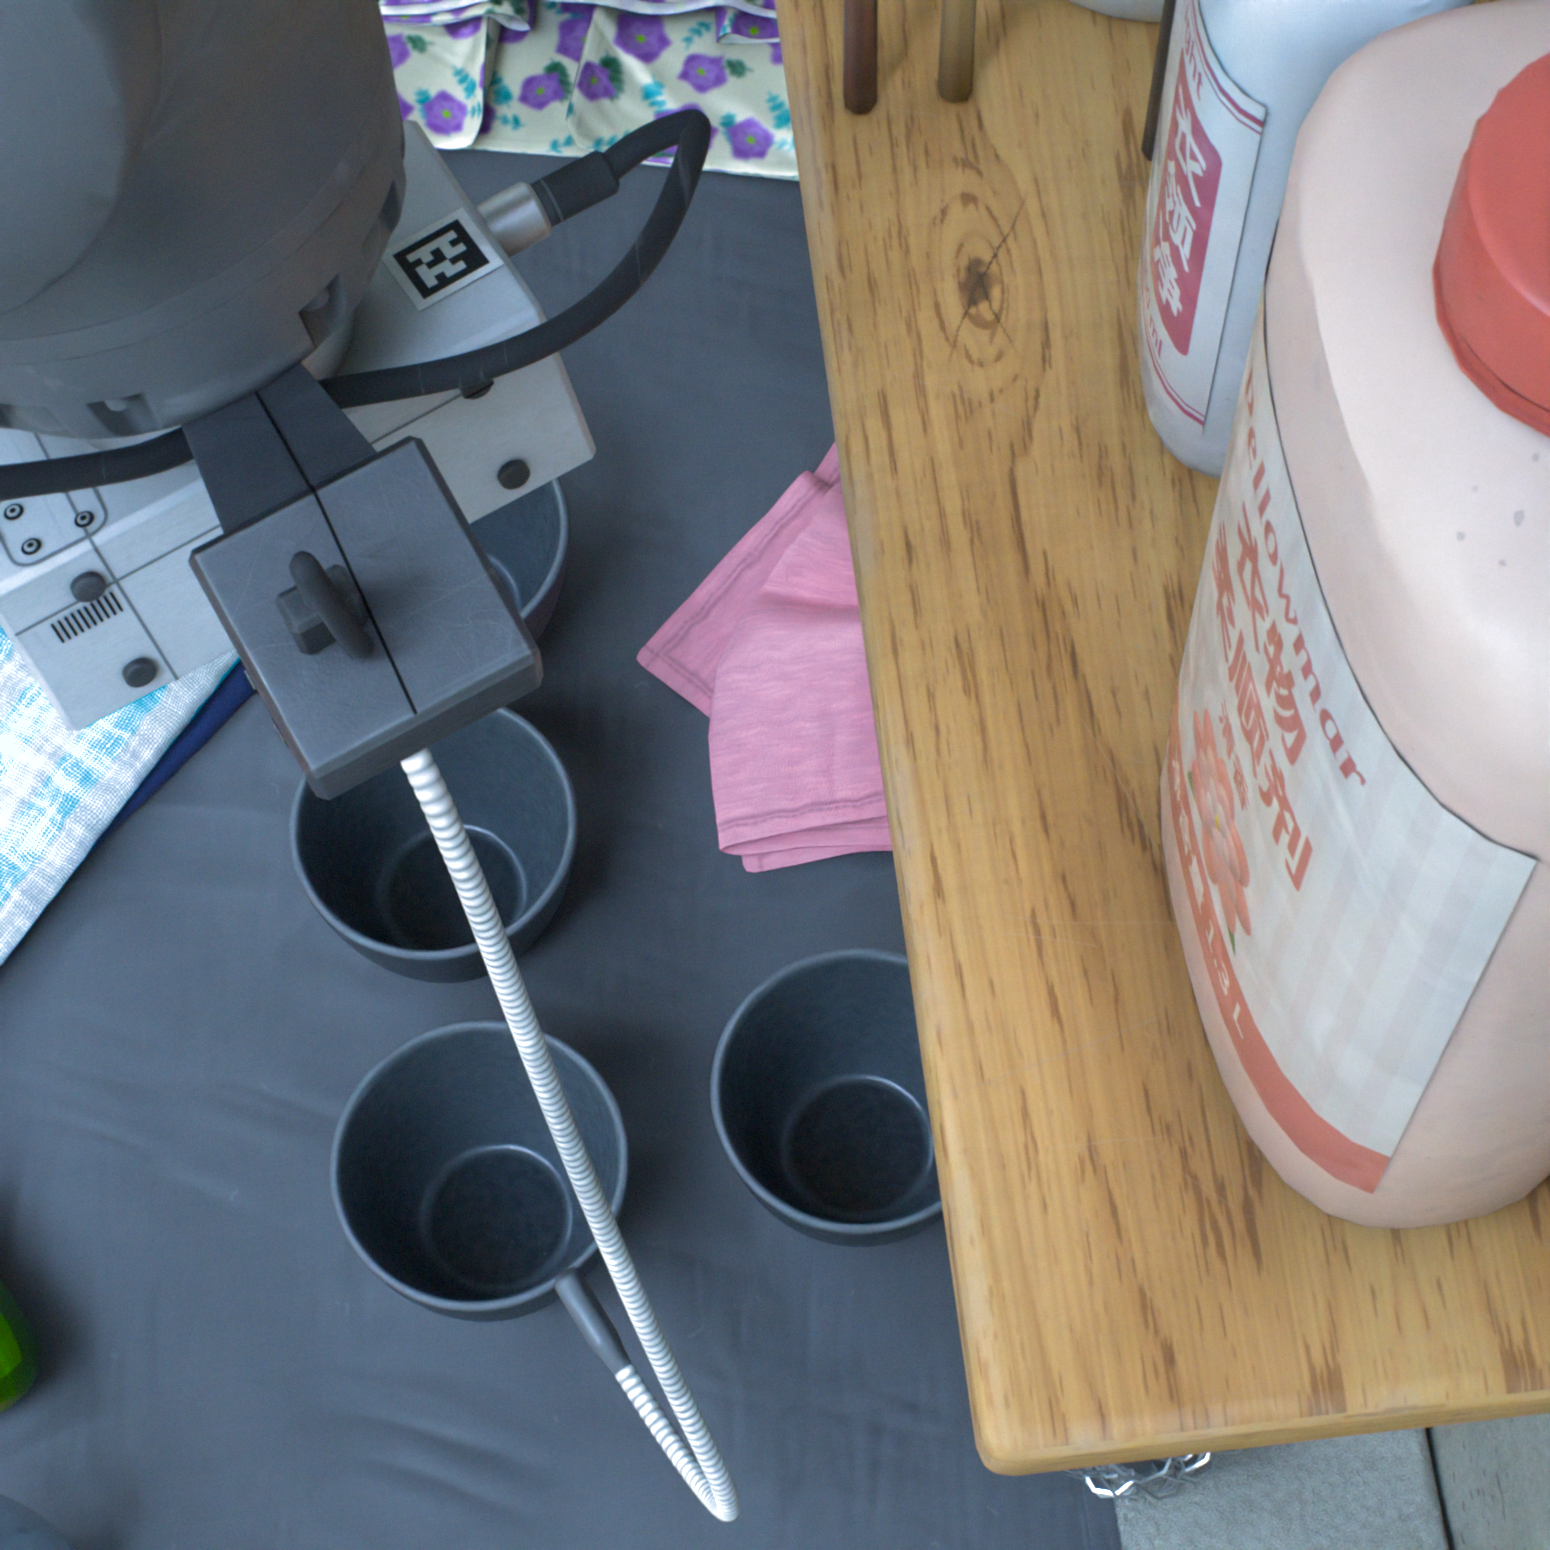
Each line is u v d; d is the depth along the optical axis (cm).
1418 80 47.8
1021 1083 66.2
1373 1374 64.1
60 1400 110.9
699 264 125.9
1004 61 74.7
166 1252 112.6
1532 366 43.4
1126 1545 108.8
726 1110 107.5
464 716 57.2
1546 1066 55.9
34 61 46.6
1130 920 67.4
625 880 117.1
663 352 124.6
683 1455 102.5
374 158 58.0
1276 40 57.0
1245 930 59.7
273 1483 109.8
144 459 58.8
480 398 63.5
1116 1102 66.0
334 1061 114.9
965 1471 109.6
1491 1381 64.0
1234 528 54.6
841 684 117.1
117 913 117.0
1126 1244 65.0
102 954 116.4
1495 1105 57.5
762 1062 110.9
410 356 62.6
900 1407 110.4
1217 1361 64.2
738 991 115.6
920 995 67.3
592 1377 110.9
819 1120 113.2
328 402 58.2
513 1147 113.0
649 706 119.5
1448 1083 56.4
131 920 116.9
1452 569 45.0
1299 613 50.6
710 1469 94.9
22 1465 110.2
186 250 55.2
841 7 75.3
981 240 73.1
